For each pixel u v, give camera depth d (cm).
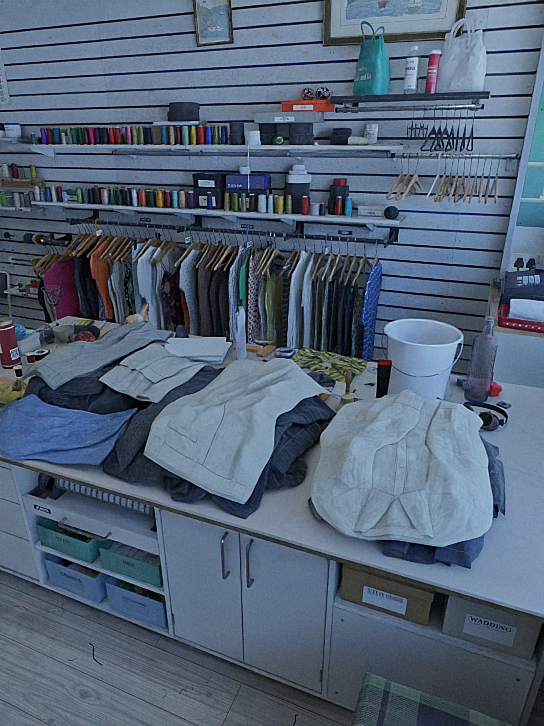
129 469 149.9
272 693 176.1
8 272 453.5
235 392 163.1
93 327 252.5
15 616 204.9
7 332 217.3
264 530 131.8
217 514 137.4
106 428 161.1
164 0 312.7
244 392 164.7
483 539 122.9
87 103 359.7
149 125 348.0
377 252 321.3
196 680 180.5
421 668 145.0
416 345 176.2
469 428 149.6
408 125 287.5
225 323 339.1
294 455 150.0
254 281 318.5
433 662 142.3
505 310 231.6
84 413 168.3
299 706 172.1
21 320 470.7
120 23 328.7
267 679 180.6
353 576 143.6
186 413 147.6
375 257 294.6
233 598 165.6
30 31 355.4
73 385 174.2
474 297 309.2
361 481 128.6
